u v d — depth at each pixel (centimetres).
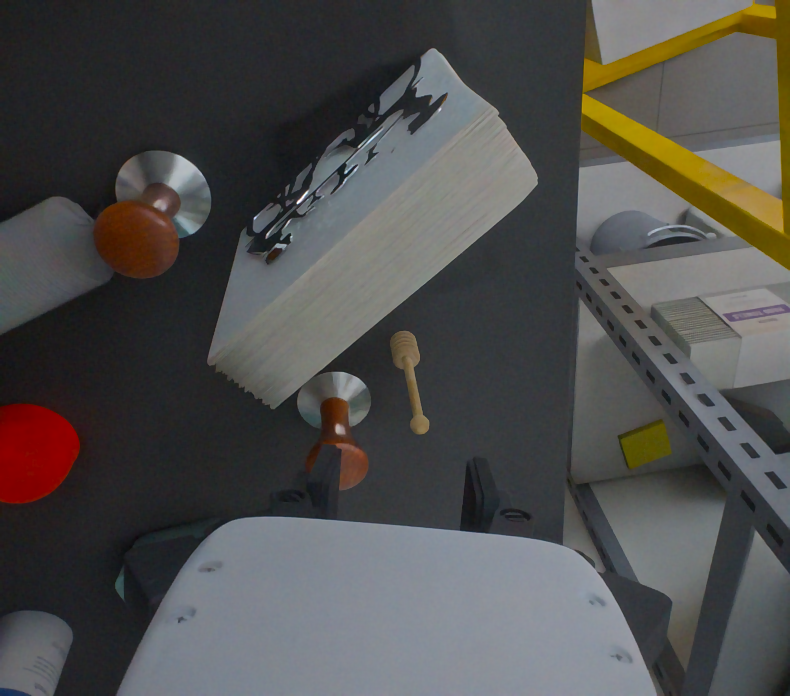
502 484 59.4
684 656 85.4
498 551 15.6
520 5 38.6
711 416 61.6
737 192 64.7
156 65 38.1
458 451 56.7
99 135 39.7
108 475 53.7
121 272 35.1
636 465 109.9
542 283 48.7
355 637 11.4
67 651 61.9
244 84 39.2
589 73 113.4
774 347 85.6
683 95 132.3
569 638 12.2
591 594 14.2
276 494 19.9
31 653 57.9
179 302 46.2
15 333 46.0
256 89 39.4
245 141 40.9
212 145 40.8
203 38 37.6
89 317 46.0
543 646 11.8
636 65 114.9
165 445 52.7
